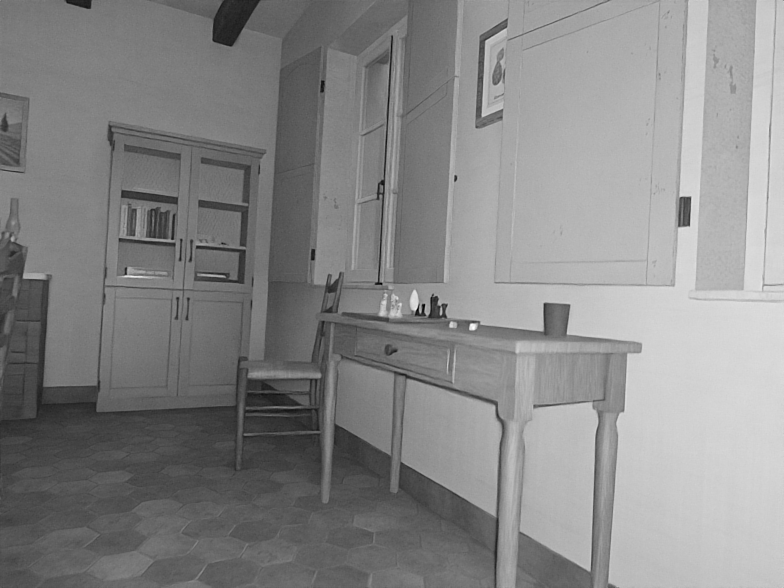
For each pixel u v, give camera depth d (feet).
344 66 11.145
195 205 11.615
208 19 12.937
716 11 4.114
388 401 8.007
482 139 6.375
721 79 4.161
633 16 4.428
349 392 9.199
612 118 4.524
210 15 12.807
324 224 10.990
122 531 5.763
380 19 9.717
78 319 11.720
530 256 5.070
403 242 7.589
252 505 6.658
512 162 5.270
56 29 11.421
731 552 3.709
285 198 11.826
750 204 4.338
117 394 10.939
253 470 7.950
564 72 4.890
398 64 9.696
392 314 5.889
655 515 4.214
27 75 11.185
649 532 4.251
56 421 10.057
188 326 11.589
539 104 5.075
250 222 12.204
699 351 3.981
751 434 3.639
